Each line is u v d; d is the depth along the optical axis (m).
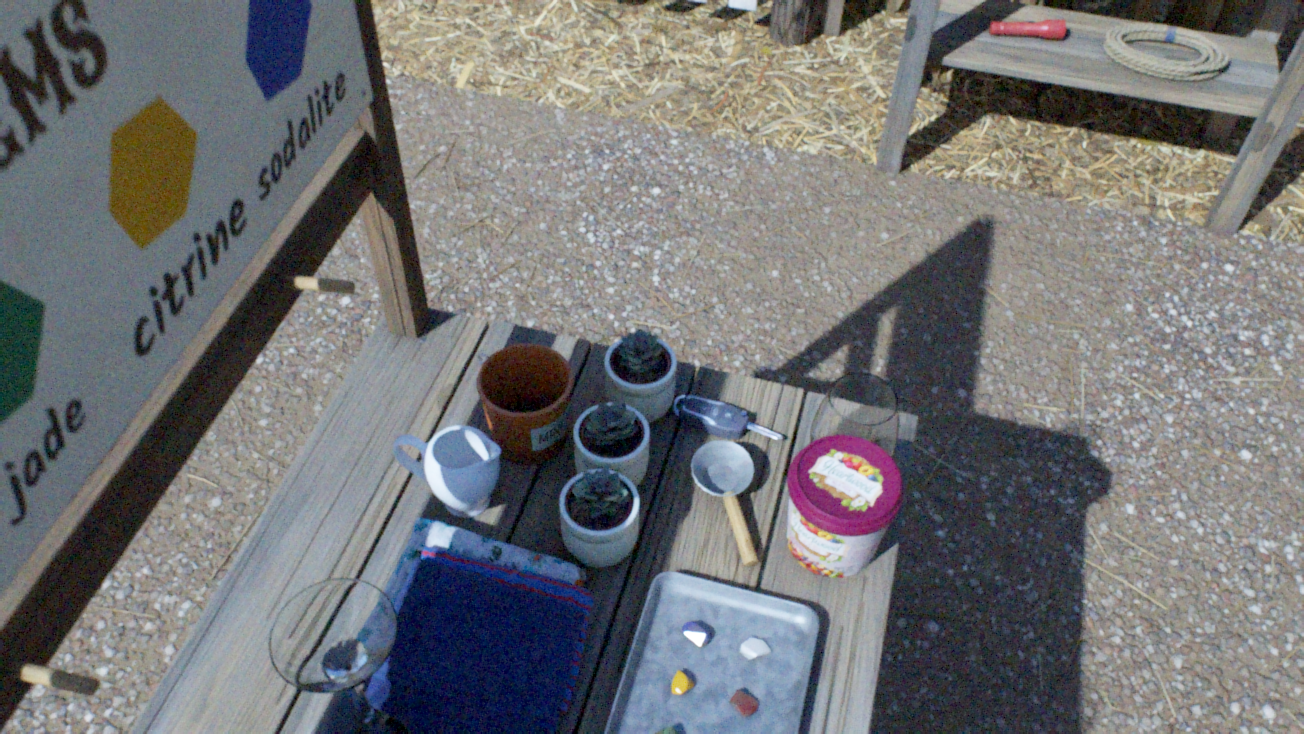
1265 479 2.138
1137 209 2.657
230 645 1.086
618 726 1.031
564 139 2.798
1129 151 2.802
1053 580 1.988
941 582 1.982
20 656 0.780
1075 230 2.599
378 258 1.261
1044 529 2.058
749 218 2.612
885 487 1.083
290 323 2.374
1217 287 2.481
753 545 1.154
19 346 0.690
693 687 1.061
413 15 3.167
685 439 1.258
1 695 0.770
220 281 0.892
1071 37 2.596
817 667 1.079
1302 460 2.169
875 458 1.105
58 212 0.697
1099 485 2.124
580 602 1.070
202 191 0.841
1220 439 2.201
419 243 2.542
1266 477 2.142
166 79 0.771
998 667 1.877
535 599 1.047
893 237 2.575
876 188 2.689
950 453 2.170
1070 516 2.077
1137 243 2.572
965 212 2.636
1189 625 1.933
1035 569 2.002
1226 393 2.279
